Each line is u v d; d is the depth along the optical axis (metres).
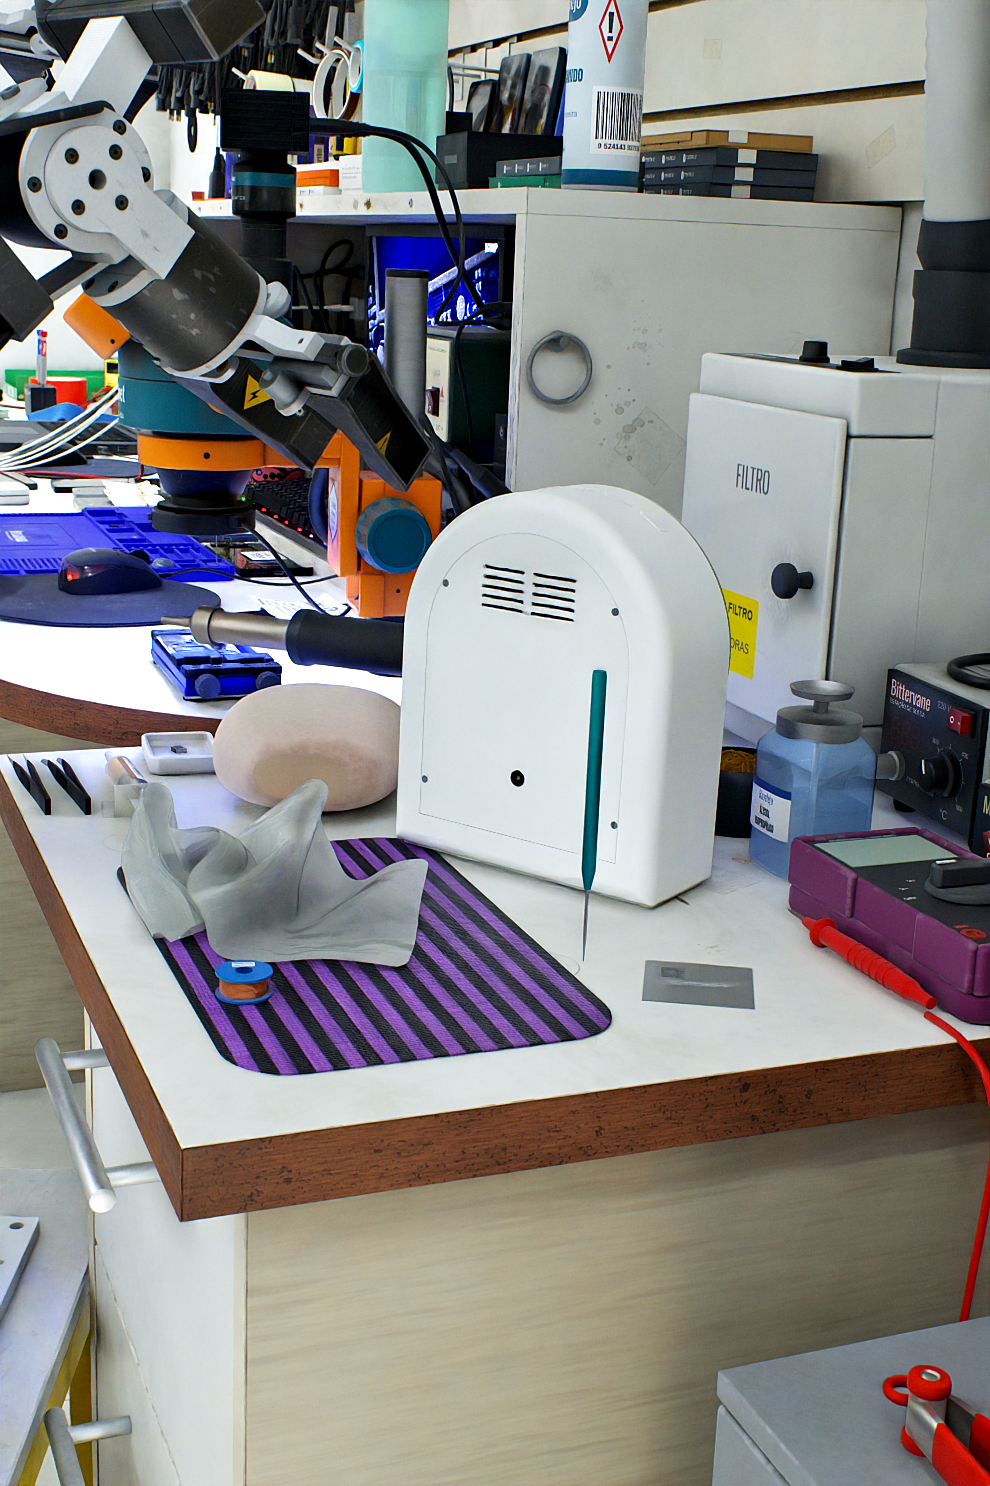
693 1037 0.797
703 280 1.382
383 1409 0.769
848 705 1.156
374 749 1.063
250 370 0.883
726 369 1.246
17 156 0.719
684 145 1.462
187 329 0.781
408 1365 0.768
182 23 0.713
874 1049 0.792
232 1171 0.692
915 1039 0.804
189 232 0.758
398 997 0.823
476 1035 0.786
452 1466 0.789
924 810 1.094
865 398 1.105
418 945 0.885
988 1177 0.790
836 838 0.958
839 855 0.931
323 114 2.133
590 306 1.355
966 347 1.207
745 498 1.216
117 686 1.376
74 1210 1.202
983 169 1.177
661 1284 0.805
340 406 0.780
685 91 1.706
